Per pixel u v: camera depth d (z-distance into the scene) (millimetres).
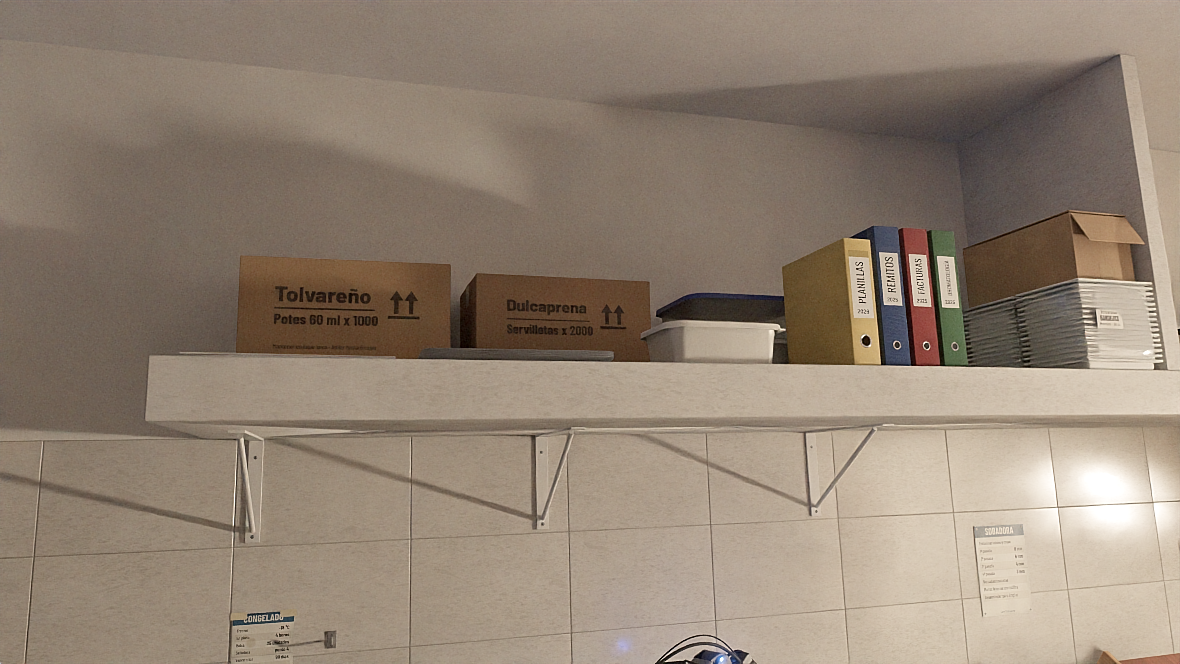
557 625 2253
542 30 2125
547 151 2479
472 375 1608
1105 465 2907
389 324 1953
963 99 2595
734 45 2227
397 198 2320
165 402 1442
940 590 2623
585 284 2119
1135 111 2299
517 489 2286
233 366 1484
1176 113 2740
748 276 2606
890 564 2587
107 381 2027
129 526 1996
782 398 1798
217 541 2046
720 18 2091
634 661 2298
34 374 1984
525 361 1645
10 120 2065
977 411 1946
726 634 2390
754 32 2162
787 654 2434
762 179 2684
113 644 1943
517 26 2103
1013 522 2750
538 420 1678
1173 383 2167
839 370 1853
